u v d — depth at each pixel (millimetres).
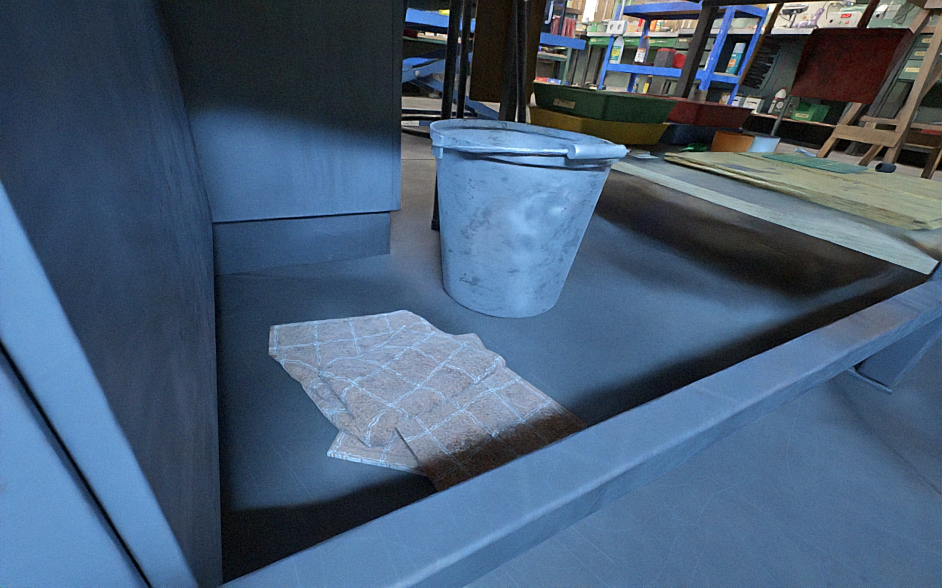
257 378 451
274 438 385
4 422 91
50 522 108
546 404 457
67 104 115
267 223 631
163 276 195
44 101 100
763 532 354
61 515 108
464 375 441
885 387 550
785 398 294
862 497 397
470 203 521
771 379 279
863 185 804
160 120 279
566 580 304
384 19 564
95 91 144
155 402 143
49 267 87
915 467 438
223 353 480
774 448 441
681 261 888
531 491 186
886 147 3446
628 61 5445
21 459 96
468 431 399
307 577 146
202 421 221
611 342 586
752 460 423
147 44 287
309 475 356
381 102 615
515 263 550
